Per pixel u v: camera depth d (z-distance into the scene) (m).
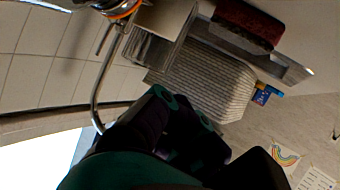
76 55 0.736
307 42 0.253
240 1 0.227
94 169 0.070
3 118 0.600
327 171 2.554
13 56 0.520
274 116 2.520
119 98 1.144
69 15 0.606
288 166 2.620
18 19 0.463
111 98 1.082
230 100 1.032
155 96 0.113
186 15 0.272
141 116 0.094
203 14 0.396
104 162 0.072
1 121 0.584
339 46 0.204
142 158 0.075
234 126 2.624
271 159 0.078
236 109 1.204
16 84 0.582
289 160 2.602
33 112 0.710
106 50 0.859
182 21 0.273
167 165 0.080
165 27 0.264
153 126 0.096
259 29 0.236
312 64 0.344
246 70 1.012
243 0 0.224
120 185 0.068
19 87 0.598
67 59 0.710
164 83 1.064
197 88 1.042
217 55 1.004
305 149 2.543
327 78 0.376
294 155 2.579
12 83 0.567
